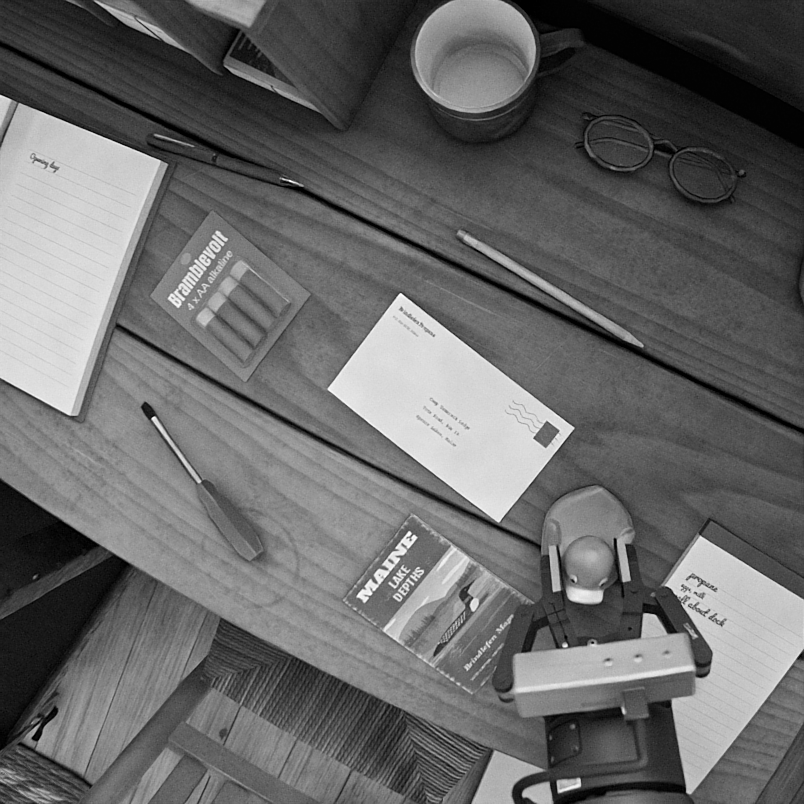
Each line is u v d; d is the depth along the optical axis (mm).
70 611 1084
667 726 365
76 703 1267
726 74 609
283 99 547
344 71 479
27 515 1092
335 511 534
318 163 545
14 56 549
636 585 447
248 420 537
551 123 545
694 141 545
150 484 535
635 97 546
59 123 533
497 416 534
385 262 541
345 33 448
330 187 544
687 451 535
